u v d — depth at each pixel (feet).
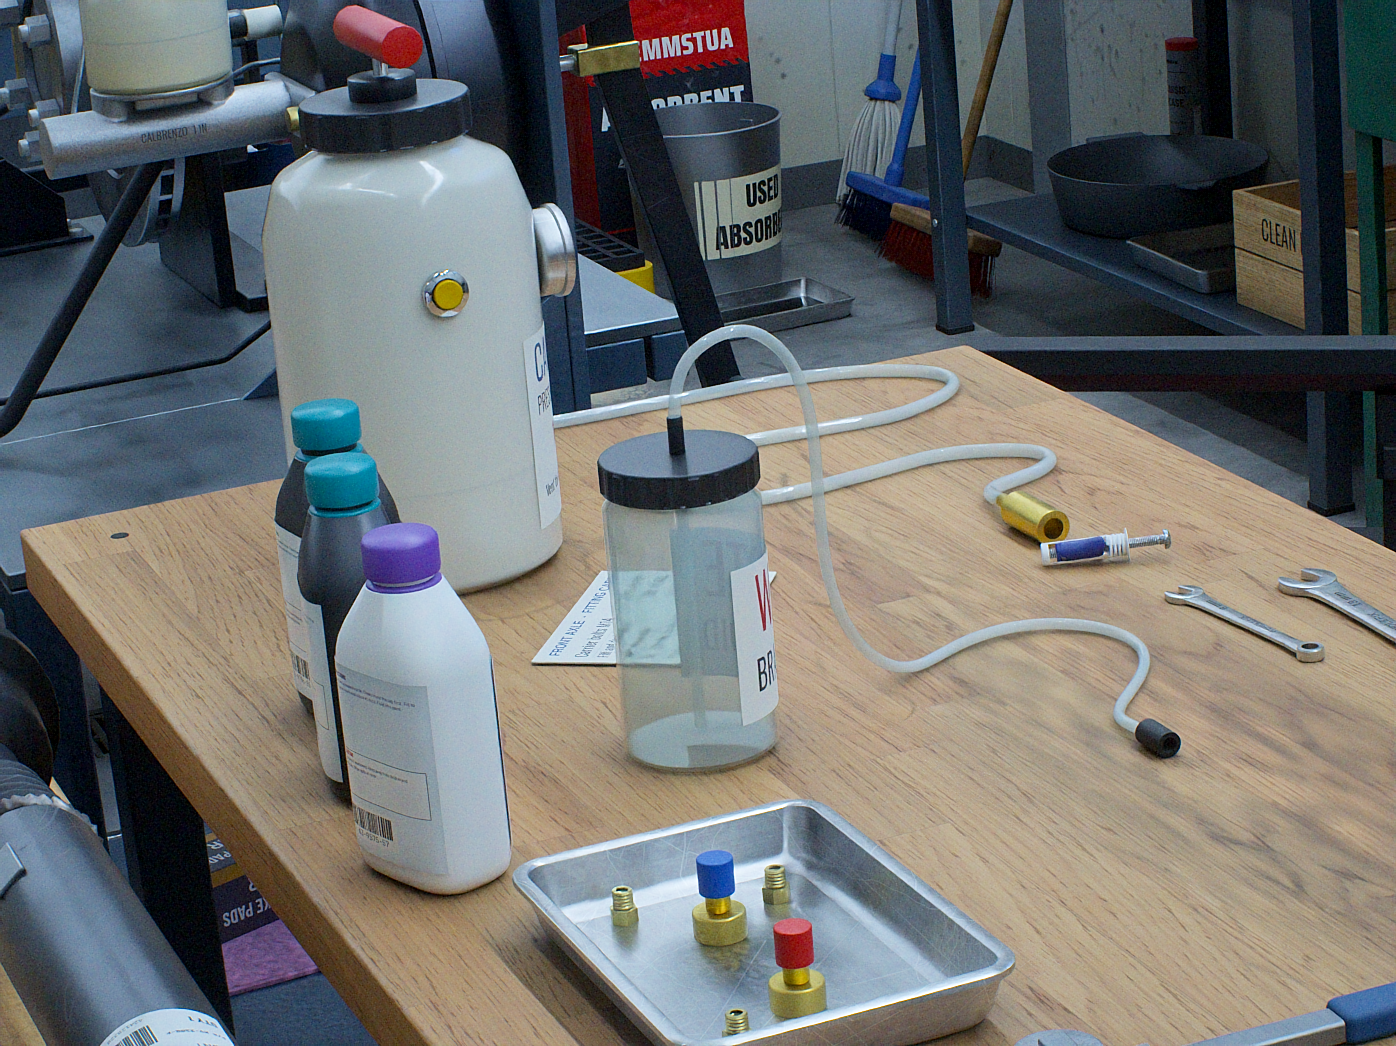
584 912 4.903
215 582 6.479
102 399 8.383
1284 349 10.028
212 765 5.598
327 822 5.336
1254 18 18.701
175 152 7.572
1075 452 6.815
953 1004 4.442
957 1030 4.475
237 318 9.024
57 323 7.957
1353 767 5.208
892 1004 4.381
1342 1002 4.370
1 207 9.967
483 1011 4.665
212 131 7.573
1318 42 14.629
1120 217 17.610
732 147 19.416
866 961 4.690
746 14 21.210
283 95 7.627
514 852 5.172
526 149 7.668
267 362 8.578
